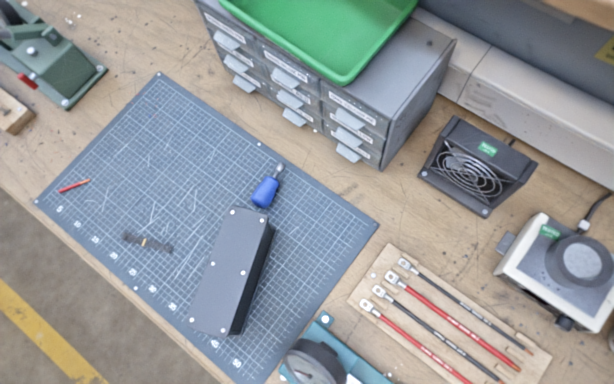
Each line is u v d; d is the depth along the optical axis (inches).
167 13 37.57
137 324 64.81
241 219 26.87
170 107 34.53
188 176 32.54
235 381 27.81
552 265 25.44
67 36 37.72
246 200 31.54
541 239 26.88
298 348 22.52
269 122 33.48
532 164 24.51
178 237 31.13
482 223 29.61
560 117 26.05
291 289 29.26
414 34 25.07
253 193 30.56
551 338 27.07
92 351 64.20
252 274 27.24
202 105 34.33
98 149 33.92
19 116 34.45
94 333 64.98
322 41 25.36
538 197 29.82
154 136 33.85
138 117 34.50
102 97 35.51
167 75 35.63
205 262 30.38
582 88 26.46
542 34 25.13
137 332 64.45
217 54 35.83
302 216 30.78
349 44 25.13
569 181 29.97
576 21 23.26
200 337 28.85
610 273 24.55
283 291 29.27
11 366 64.65
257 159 32.47
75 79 34.46
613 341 26.17
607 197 28.46
